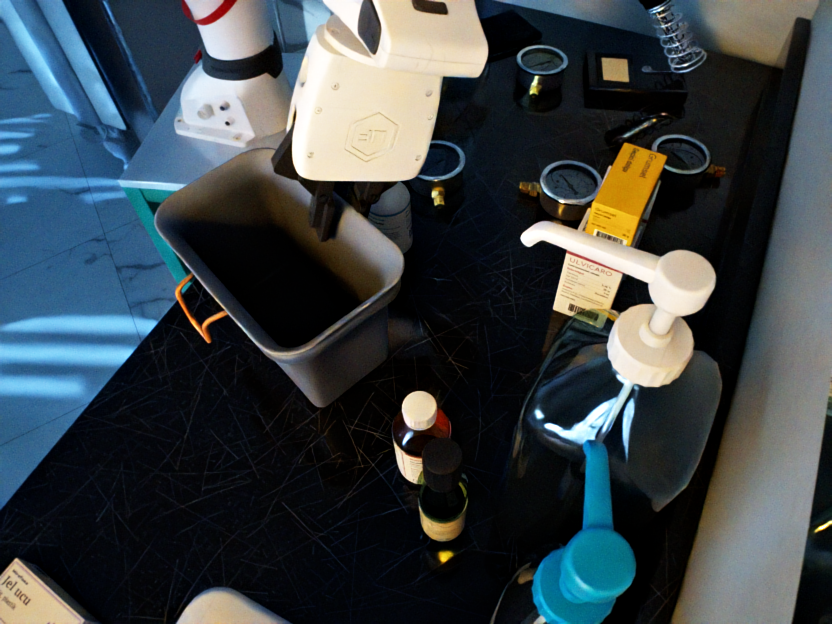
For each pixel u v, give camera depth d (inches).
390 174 17.86
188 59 73.20
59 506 19.99
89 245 74.75
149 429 21.49
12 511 19.95
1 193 81.72
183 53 72.10
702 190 26.67
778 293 16.90
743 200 24.30
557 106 30.54
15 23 63.36
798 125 23.15
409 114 16.41
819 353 11.84
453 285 24.38
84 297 69.96
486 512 19.19
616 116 29.88
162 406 22.00
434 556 18.50
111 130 75.39
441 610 17.59
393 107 16.04
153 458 20.84
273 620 13.06
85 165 83.82
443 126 30.05
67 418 60.92
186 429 21.42
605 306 21.74
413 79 15.62
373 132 16.52
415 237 25.94
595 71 30.96
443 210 26.75
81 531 19.46
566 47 33.58
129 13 62.99
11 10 61.78
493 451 20.34
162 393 22.31
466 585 17.96
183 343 23.53
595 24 34.86
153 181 38.02
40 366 64.77
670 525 15.37
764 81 31.08
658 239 25.17
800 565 8.99
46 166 84.36
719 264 24.14
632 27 41.06
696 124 29.28
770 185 22.08
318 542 18.94
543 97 31.01
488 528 18.89
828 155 16.87
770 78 30.45
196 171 38.28
